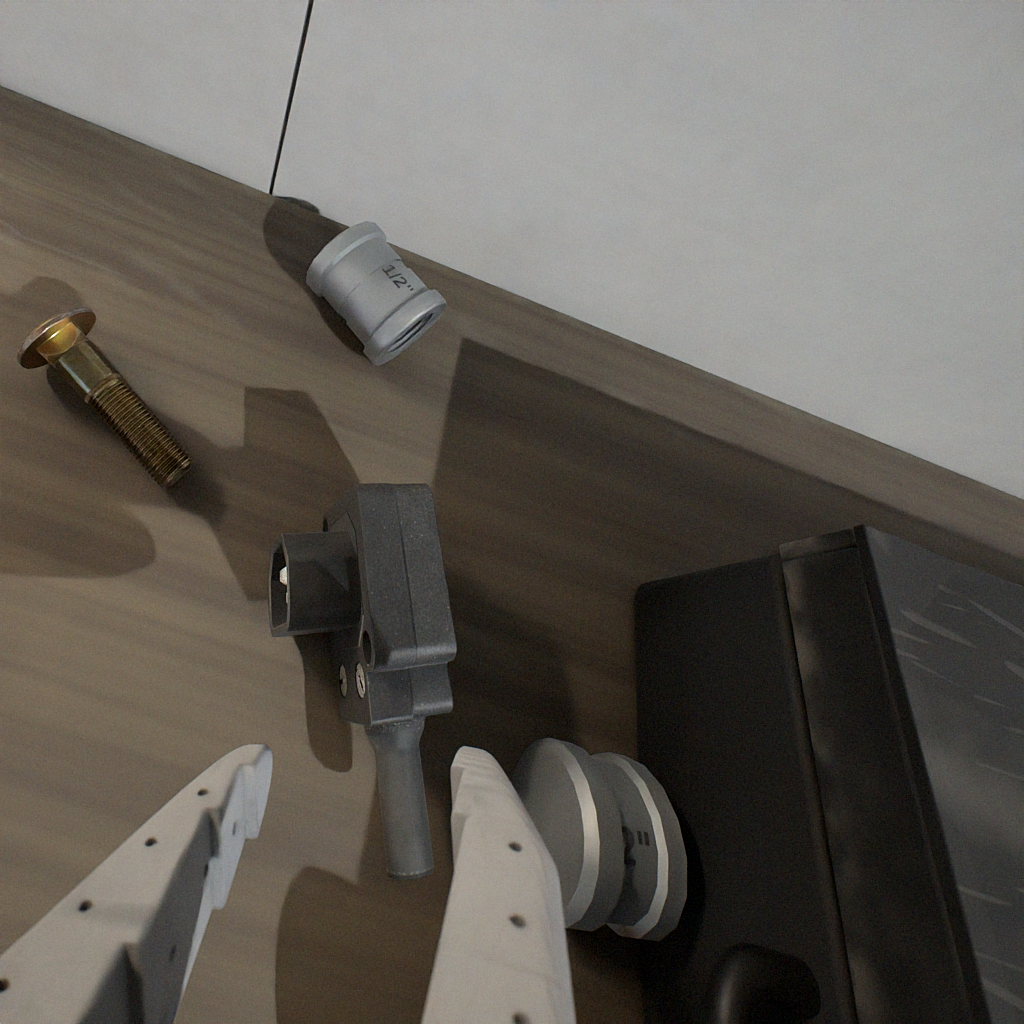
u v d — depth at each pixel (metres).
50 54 0.207
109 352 0.175
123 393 0.157
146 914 0.068
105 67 0.205
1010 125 0.144
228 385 0.180
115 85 0.210
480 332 0.217
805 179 0.169
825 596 0.122
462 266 0.235
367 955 0.122
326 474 0.173
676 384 0.230
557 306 0.239
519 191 0.199
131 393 0.159
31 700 0.129
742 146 0.166
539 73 0.165
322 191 0.223
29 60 0.211
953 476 0.244
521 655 0.161
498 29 0.159
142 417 0.155
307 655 0.147
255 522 0.161
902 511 0.226
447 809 0.138
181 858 0.076
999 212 0.161
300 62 0.184
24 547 0.143
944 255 0.176
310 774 0.135
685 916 0.126
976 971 0.083
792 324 0.213
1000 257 0.172
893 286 0.189
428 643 0.121
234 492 0.164
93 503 0.153
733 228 0.188
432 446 0.187
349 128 0.197
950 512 0.233
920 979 0.088
